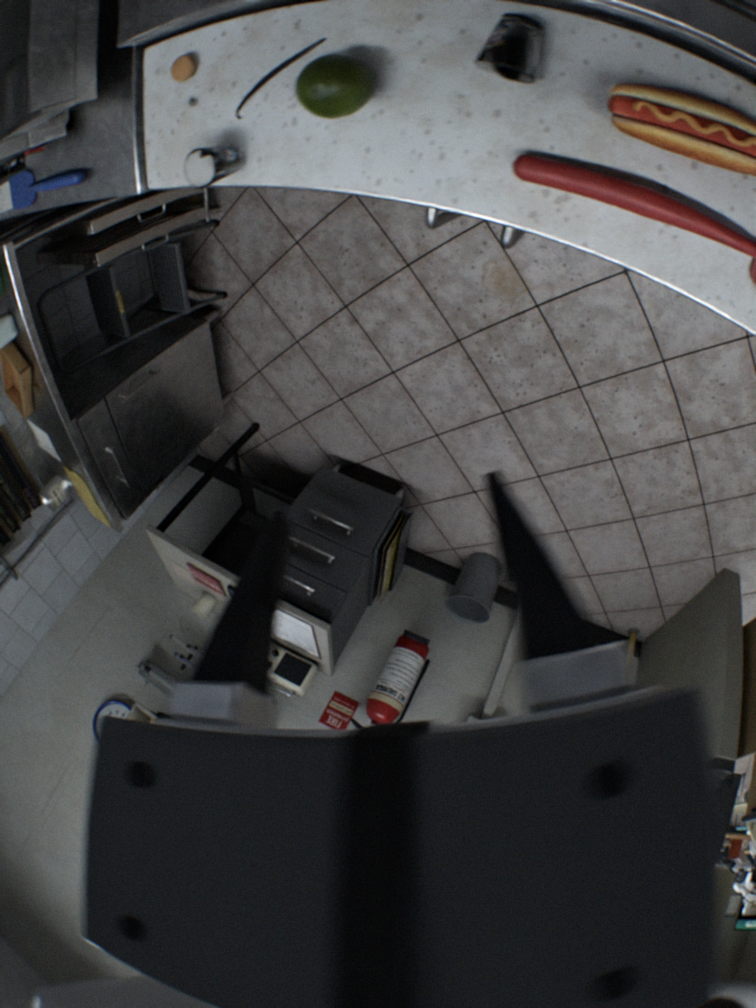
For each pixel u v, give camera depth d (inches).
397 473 78.92
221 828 2.40
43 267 44.58
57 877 38.33
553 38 7.63
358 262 53.61
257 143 14.33
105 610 75.37
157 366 57.63
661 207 9.73
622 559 69.17
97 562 80.96
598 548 70.05
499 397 59.52
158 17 8.20
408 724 3.08
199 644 74.47
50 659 66.01
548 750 2.32
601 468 59.56
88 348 57.98
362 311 58.93
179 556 65.79
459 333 55.34
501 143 11.48
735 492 50.39
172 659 71.68
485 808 2.19
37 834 42.58
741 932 106.79
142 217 48.77
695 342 41.08
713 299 11.75
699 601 63.99
